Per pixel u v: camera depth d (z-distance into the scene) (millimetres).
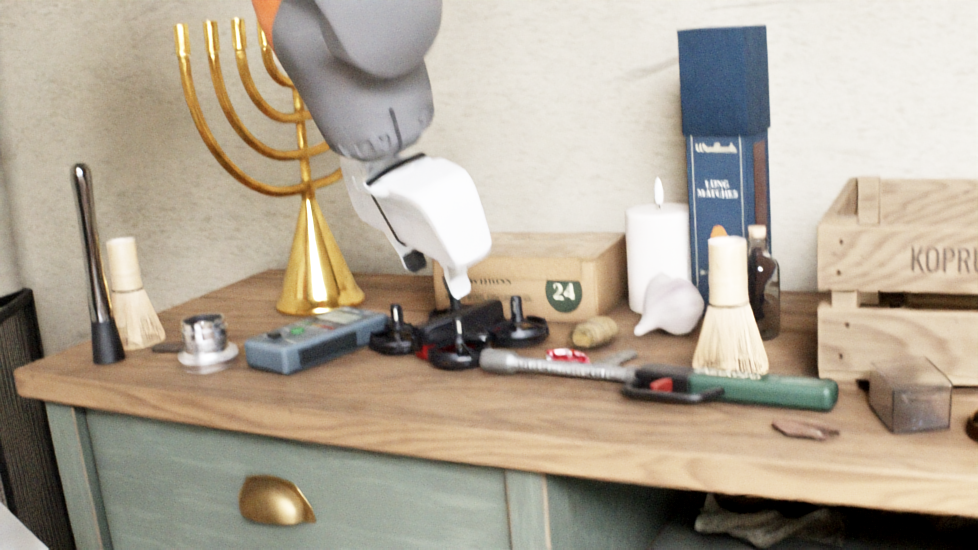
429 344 1016
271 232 1470
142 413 1007
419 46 852
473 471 892
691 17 1153
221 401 956
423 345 1012
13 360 1634
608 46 1202
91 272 1061
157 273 1584
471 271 1131
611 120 1222
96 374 1049
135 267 1128
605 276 1115
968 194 992
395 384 962
